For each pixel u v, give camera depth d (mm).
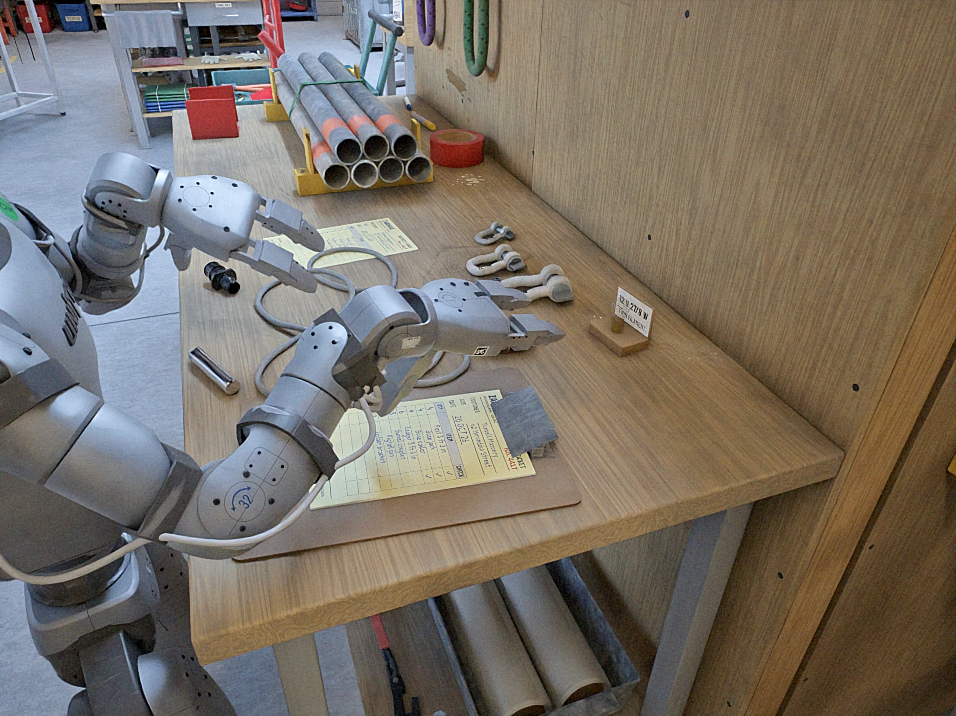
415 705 1172
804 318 747
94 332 2514
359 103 1398
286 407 523
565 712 1079
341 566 587
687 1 830
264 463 499
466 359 834
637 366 846
